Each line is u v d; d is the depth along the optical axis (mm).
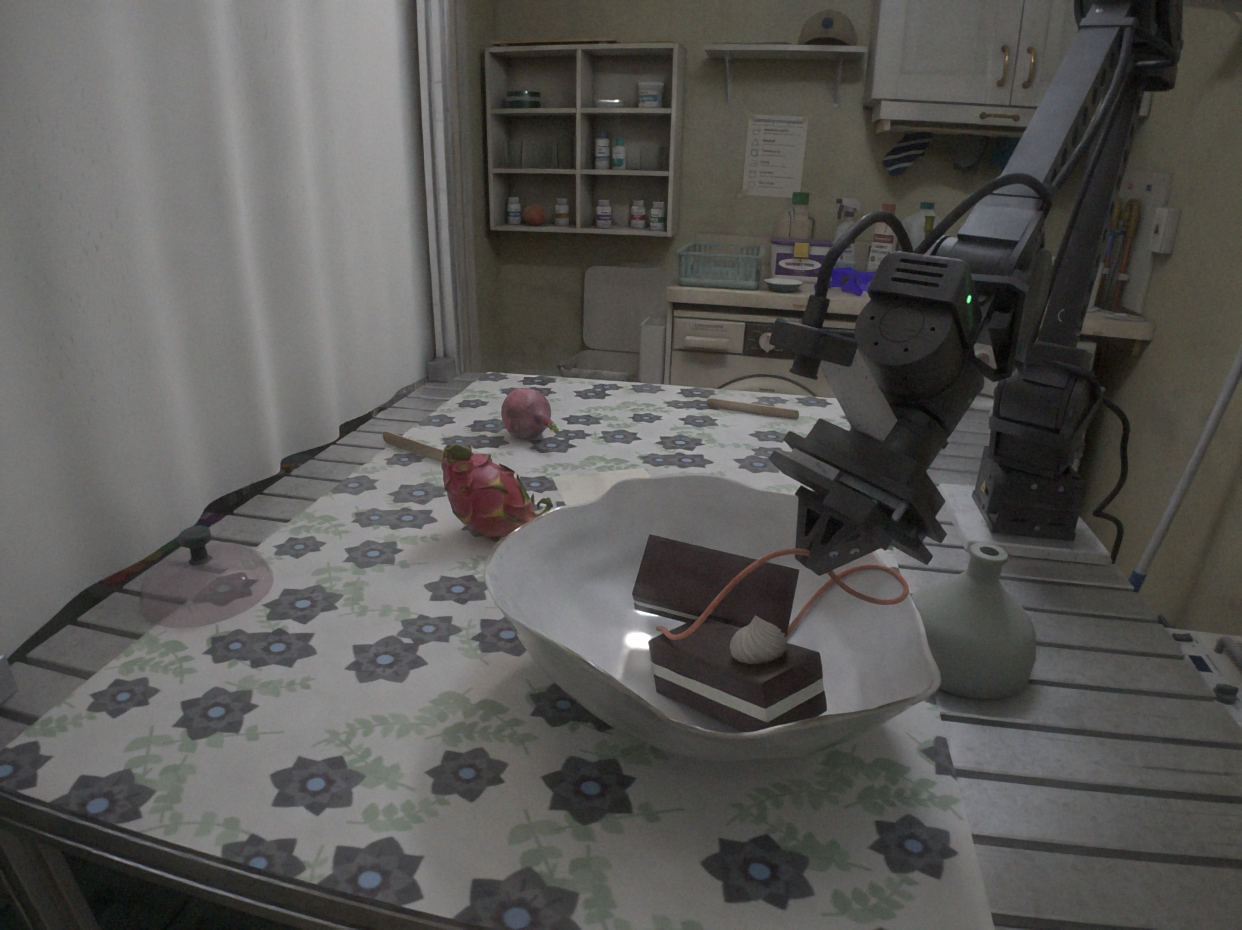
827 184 2515
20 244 557
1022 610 569
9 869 511
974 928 372
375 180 1096
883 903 389
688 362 2236
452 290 1276
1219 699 1112
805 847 425
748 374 2206
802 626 594
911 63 2047
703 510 659
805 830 437
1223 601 1444
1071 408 681
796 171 2520
